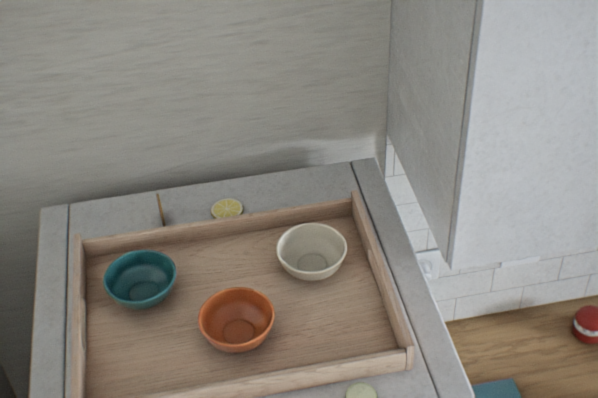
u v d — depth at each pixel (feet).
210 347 3.609
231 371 3.511
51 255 4.090
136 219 4.262
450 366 3.515
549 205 3.699
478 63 3.105
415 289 3.843
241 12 4.030
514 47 3.089
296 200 4.328
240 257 4.008
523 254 3.888
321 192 4.368
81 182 4.522
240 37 4.120
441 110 3.593
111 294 3.680
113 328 3.707
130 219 4.264
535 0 2.969
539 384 5.505
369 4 4.137
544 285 5.867
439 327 3.672
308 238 4.001
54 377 3.543
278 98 4.406
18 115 4.169
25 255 4.790
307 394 3.435
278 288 3.850
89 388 3.472
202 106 4.347
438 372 3.494
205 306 3.621
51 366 3.587
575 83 3.261
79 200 4.601
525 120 3.338
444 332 3.651
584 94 3.307
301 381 3.415
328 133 4.628
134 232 4.015
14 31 3.869
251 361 3.546
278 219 4.118
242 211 4.257
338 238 3.923
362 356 3.420
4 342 5.234
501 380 5.450
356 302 3.771
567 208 3.735
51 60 4.004
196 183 4.682
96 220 4.267
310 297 3.803
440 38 3.451
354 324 3.677
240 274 3.925
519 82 3.203
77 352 3.435
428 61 3.670
